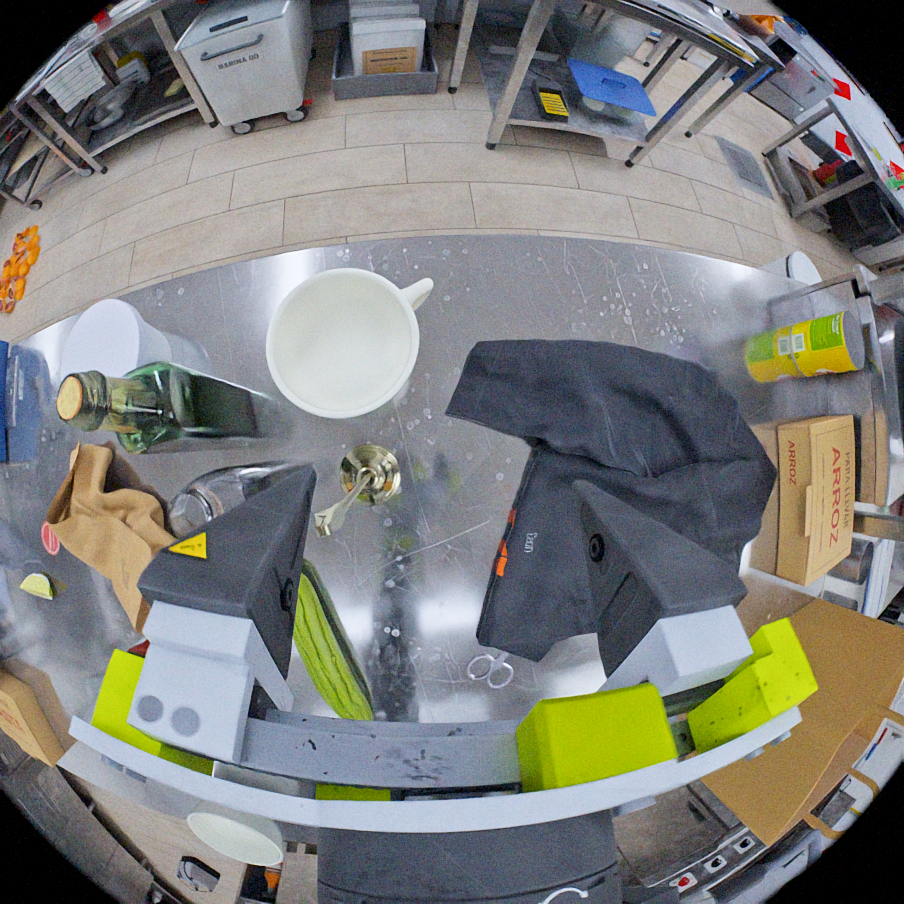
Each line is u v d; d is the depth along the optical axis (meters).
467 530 0.352
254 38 0.605
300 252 0.332
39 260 1.022
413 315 0.284
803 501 0.349
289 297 0.275
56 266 1.043
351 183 1.184
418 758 0.055
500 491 0.354
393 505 0.345
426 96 1.199
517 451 0.355
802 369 0.390
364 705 0.321
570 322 0.358
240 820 0.268
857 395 0.341
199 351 0.324
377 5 0.801
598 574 0.103
